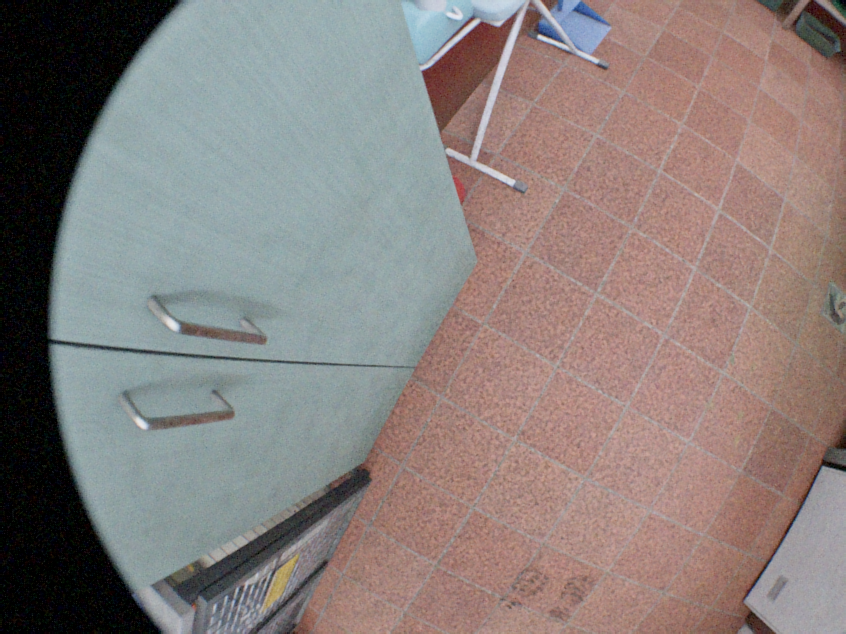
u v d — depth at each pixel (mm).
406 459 1240
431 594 1189
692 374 1261
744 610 1161
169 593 311
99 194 127
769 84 1385
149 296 205
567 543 1208
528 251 1301
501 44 1293
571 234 1306
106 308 165
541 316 1281
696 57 1393
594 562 1200
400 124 420
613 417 1250
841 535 885
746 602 1118
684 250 1302
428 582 1194
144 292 199
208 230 240
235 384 368
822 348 1265
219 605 699
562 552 1207
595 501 1222
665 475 1228
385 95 358
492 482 1230
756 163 1338
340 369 651
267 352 408
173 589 324
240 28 158
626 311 1283
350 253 488
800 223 1316
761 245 1304
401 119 415
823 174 1340
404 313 834
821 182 1336
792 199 1325
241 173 244
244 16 153
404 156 475
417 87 400
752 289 1288
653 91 1367
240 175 244
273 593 677
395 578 1195
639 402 1253
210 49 148
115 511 207
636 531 1211
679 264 1297
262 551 561
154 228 186
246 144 232
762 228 1311
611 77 1373
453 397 1257
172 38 117
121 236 159
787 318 1278
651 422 1247
